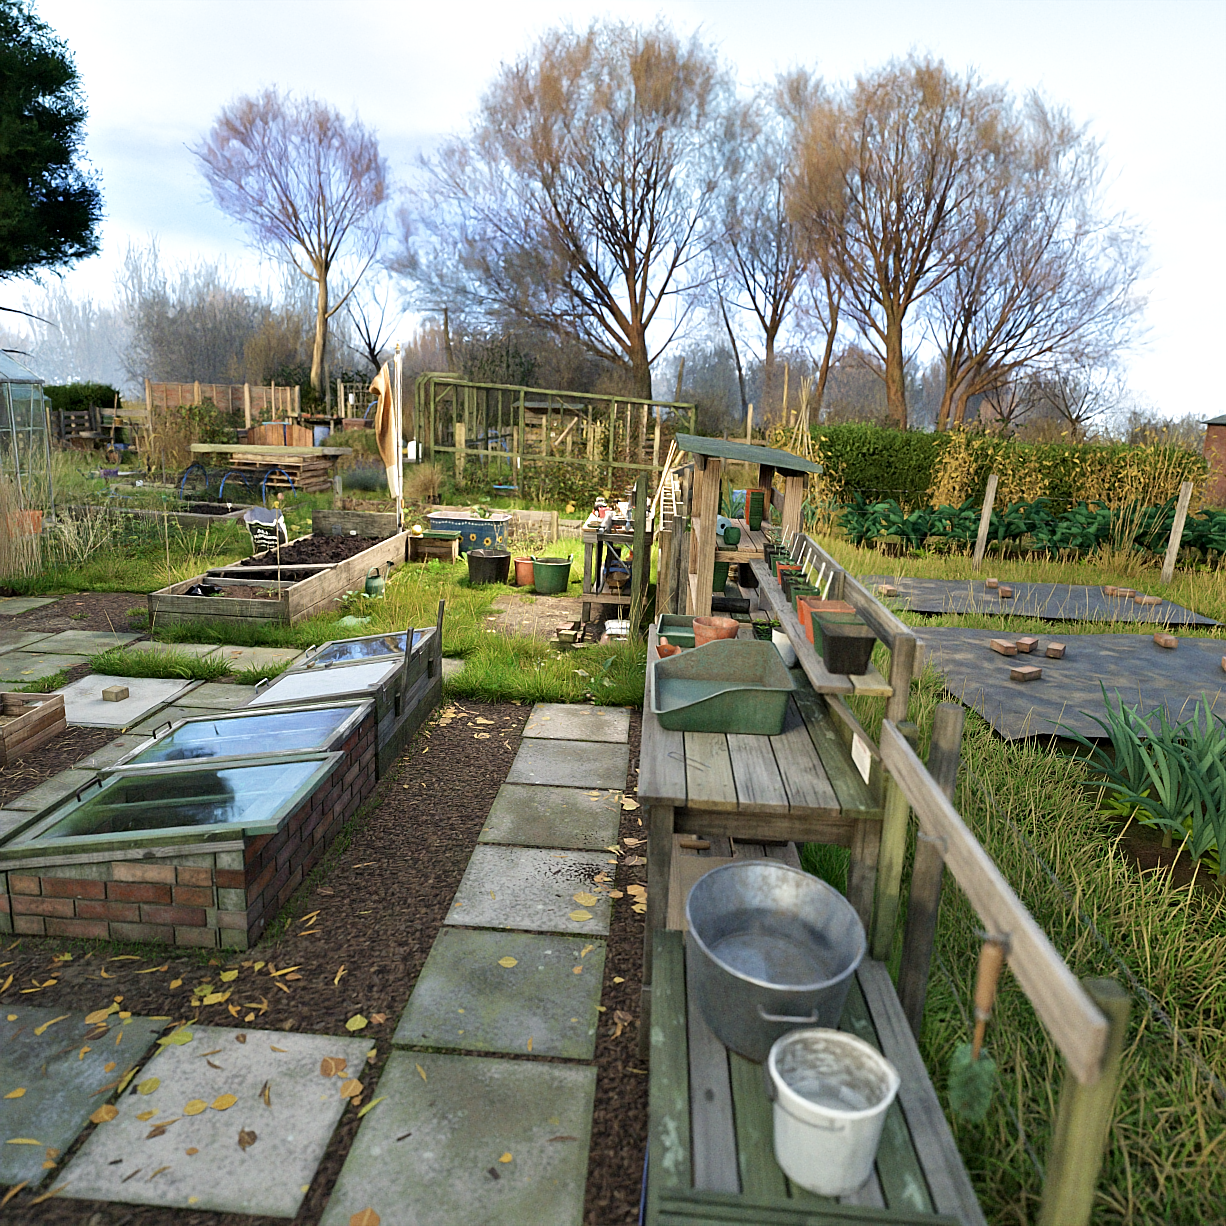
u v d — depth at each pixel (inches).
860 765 100.90
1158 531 442.43
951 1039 105.36
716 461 161.13
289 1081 96.83
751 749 106.86
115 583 330.25
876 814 92.15
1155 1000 115.05
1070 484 595.06
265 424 819.52
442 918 128.29
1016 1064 100.57
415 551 407.51
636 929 127.56
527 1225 81.13
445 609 296.78
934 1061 99.90
